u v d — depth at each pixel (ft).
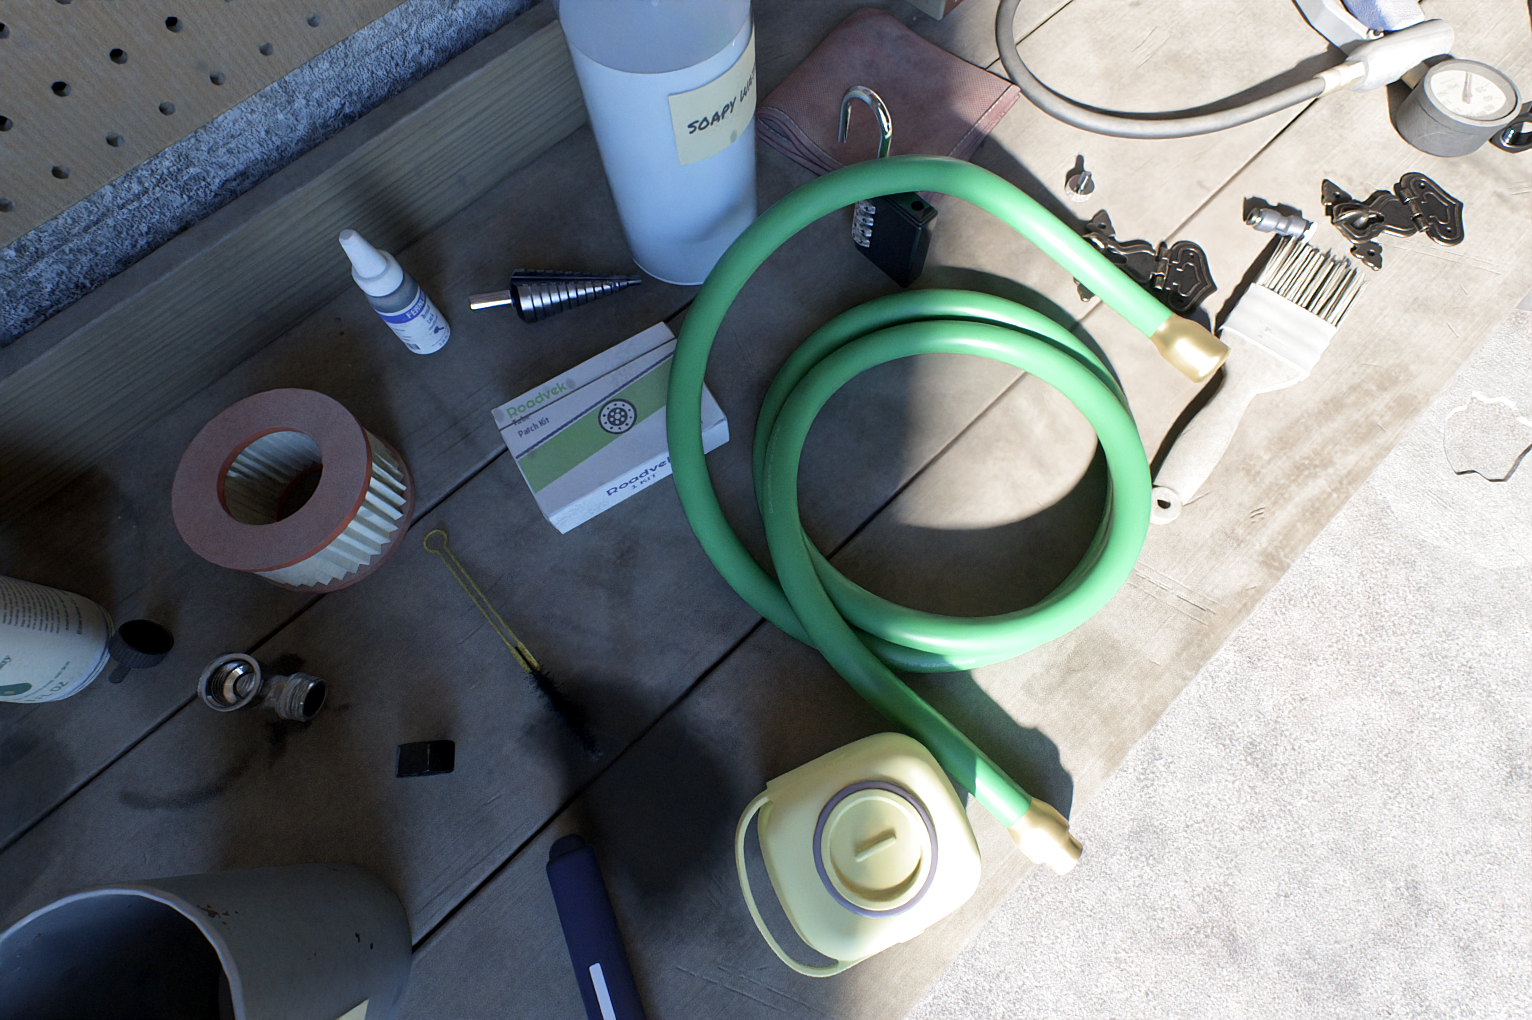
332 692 1.193
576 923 1.012
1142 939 3.577
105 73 0.996
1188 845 3.708
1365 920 3.585
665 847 1.105
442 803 1.135
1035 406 1.333
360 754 1.161
